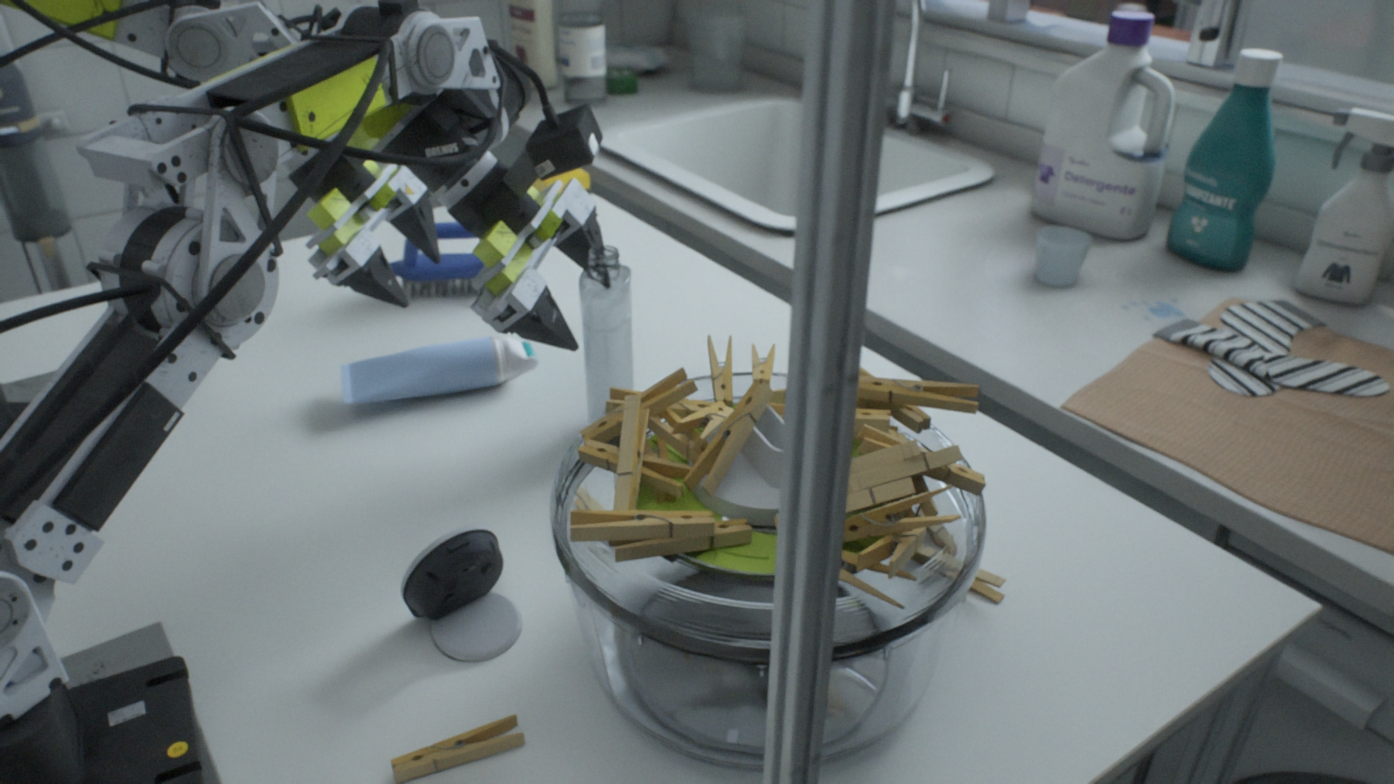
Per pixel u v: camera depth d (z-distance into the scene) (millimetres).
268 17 844
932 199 1574
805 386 383
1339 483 946
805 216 347
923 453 639
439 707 694
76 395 610
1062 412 1054
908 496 606
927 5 1887
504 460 943
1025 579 805
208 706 694
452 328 1166
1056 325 1216
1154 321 1225
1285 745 1013
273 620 764
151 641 734
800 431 393
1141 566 819
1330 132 1323
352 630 756
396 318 1187
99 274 633
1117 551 835
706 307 1213
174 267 608
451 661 730
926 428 698
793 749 470
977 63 1769
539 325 830
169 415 622
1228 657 735
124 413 596
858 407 709
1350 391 1082
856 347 371
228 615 769
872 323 1254
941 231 1464
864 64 320
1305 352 1160
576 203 918
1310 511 909
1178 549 837
